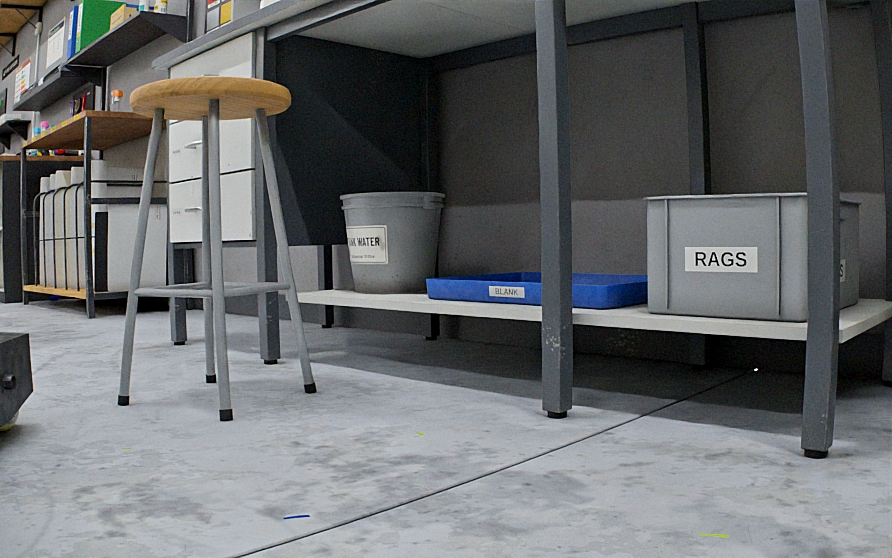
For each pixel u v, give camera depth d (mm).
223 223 2030
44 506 843
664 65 1843
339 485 977
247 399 1515
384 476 1015
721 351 1784
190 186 2155
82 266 3547
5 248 4054
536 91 2125
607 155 1981
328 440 1202
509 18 1884
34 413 1339
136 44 3804
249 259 3202
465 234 2345
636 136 1916
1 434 1169
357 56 2140
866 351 1532
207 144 1576
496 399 1496
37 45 5391
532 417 1339
